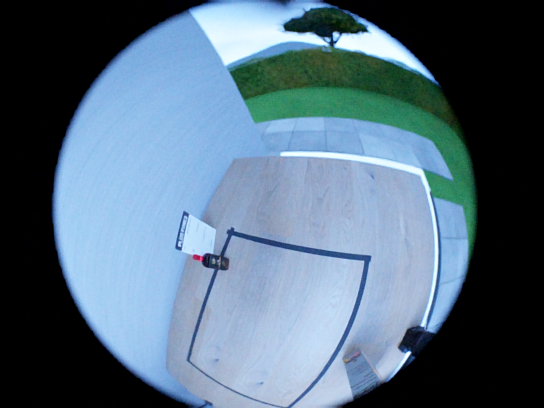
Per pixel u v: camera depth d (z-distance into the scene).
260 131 2.528
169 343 0.336
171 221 0.578
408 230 0.304
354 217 0.426
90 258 0.145
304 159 0.637
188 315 0.426
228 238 0.564
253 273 0.457
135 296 0.322
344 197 0.476
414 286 0.194
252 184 0.667
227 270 0.493
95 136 0.130
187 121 0.552
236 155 1.015
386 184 0.423
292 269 0.421
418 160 1.036
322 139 1.847
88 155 0.126
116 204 0.297
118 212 0.308
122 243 0.320
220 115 0.763
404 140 1.275
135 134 0.316
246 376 0.210
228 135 0.886
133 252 0.369
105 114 0.131
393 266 0.282
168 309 0.490
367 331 0.206
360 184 0.473
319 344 0.248
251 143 1.187
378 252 0.333
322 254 0.411
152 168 0.444
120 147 0.267
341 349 0.205
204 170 0.750
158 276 0.481
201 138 0.675
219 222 0.623
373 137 1.538
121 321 0.173
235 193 0.677
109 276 0.220
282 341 0.293
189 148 0.617
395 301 0.214
